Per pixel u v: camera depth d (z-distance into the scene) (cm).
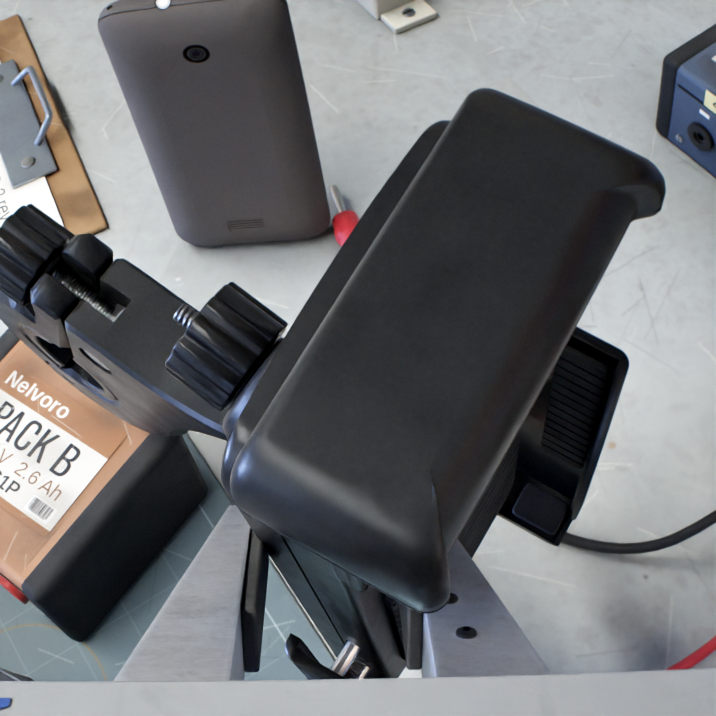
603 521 35.6
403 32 44.6
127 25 31.3
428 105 42.9
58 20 49.0
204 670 13.2
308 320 13.7
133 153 44.8
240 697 9.4
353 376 12.5
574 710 8.8
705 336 37.0
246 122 34.9
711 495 35.1
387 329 12.6
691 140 38.3
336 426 12.4
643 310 37.9
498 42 43.5
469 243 12.6
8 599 38.6
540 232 12.4
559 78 42.2
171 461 34.7
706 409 36.1
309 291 40.7
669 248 38.5
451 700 9.1
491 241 12.5
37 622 38.1
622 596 34.6
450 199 12.8
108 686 9.7
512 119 12.9
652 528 35.1
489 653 13.0
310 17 45.9
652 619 34.1
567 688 9.1
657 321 37.6
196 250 42.4
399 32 44.5
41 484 34.6
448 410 12.2
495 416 12.2
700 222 38.6
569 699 9.0
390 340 12.5
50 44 48.5
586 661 34.1
